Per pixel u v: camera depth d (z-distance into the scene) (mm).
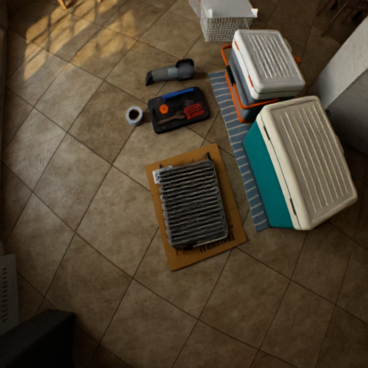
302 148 717
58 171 1010
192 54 1255
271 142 763
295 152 708
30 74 1153
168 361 828
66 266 898
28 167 1000
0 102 1066
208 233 946
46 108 1097
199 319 892
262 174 927
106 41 1250
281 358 856
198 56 1254
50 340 637
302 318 913
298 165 699
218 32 1330
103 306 870
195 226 980
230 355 853
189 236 937
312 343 881
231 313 908
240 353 857
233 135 1125
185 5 1391
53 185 990
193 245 969
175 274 938
